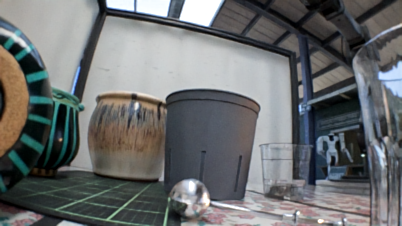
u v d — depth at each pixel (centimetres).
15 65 9.6
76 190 24.7
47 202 16.0
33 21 36.7
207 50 90.8
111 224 14.3
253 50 98.6
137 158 45.8
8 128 9.2
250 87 93.2
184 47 87.4
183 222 18.8
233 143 35.5
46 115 13.7
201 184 20.7
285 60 103.2
